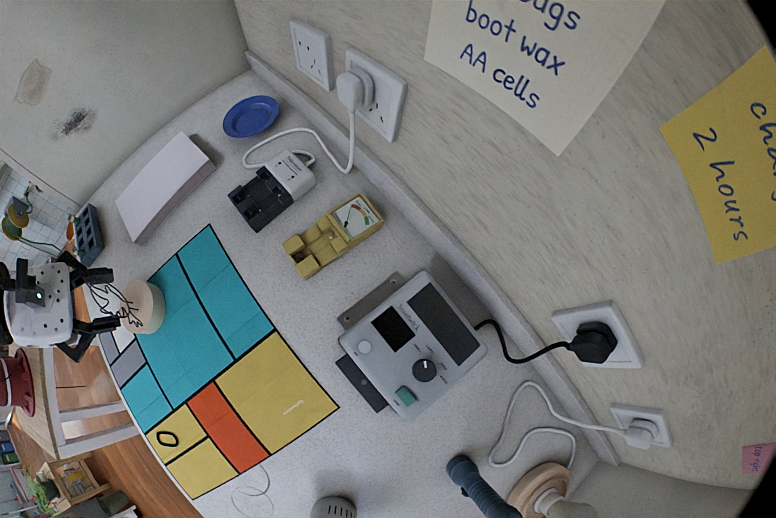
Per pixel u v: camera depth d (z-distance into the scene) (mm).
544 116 125
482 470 268
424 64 173
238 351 307
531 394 302
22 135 140
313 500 250
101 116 282
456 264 332
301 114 421
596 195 126
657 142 70
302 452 273
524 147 155
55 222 997
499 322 327
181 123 420
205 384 289
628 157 92
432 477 267
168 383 283
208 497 233
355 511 239
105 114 287
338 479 263
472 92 159
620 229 120
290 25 245
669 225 84
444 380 245
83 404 863
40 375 252
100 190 371
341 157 398
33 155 185
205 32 324
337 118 355
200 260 339
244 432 274
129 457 819
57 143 225
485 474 266
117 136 342
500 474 265
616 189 110
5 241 586
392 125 252
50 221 949
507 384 307
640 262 115
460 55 142
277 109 403
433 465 272
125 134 356
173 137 409
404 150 282
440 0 116
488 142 180
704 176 51
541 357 279
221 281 333
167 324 309
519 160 166
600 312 161
